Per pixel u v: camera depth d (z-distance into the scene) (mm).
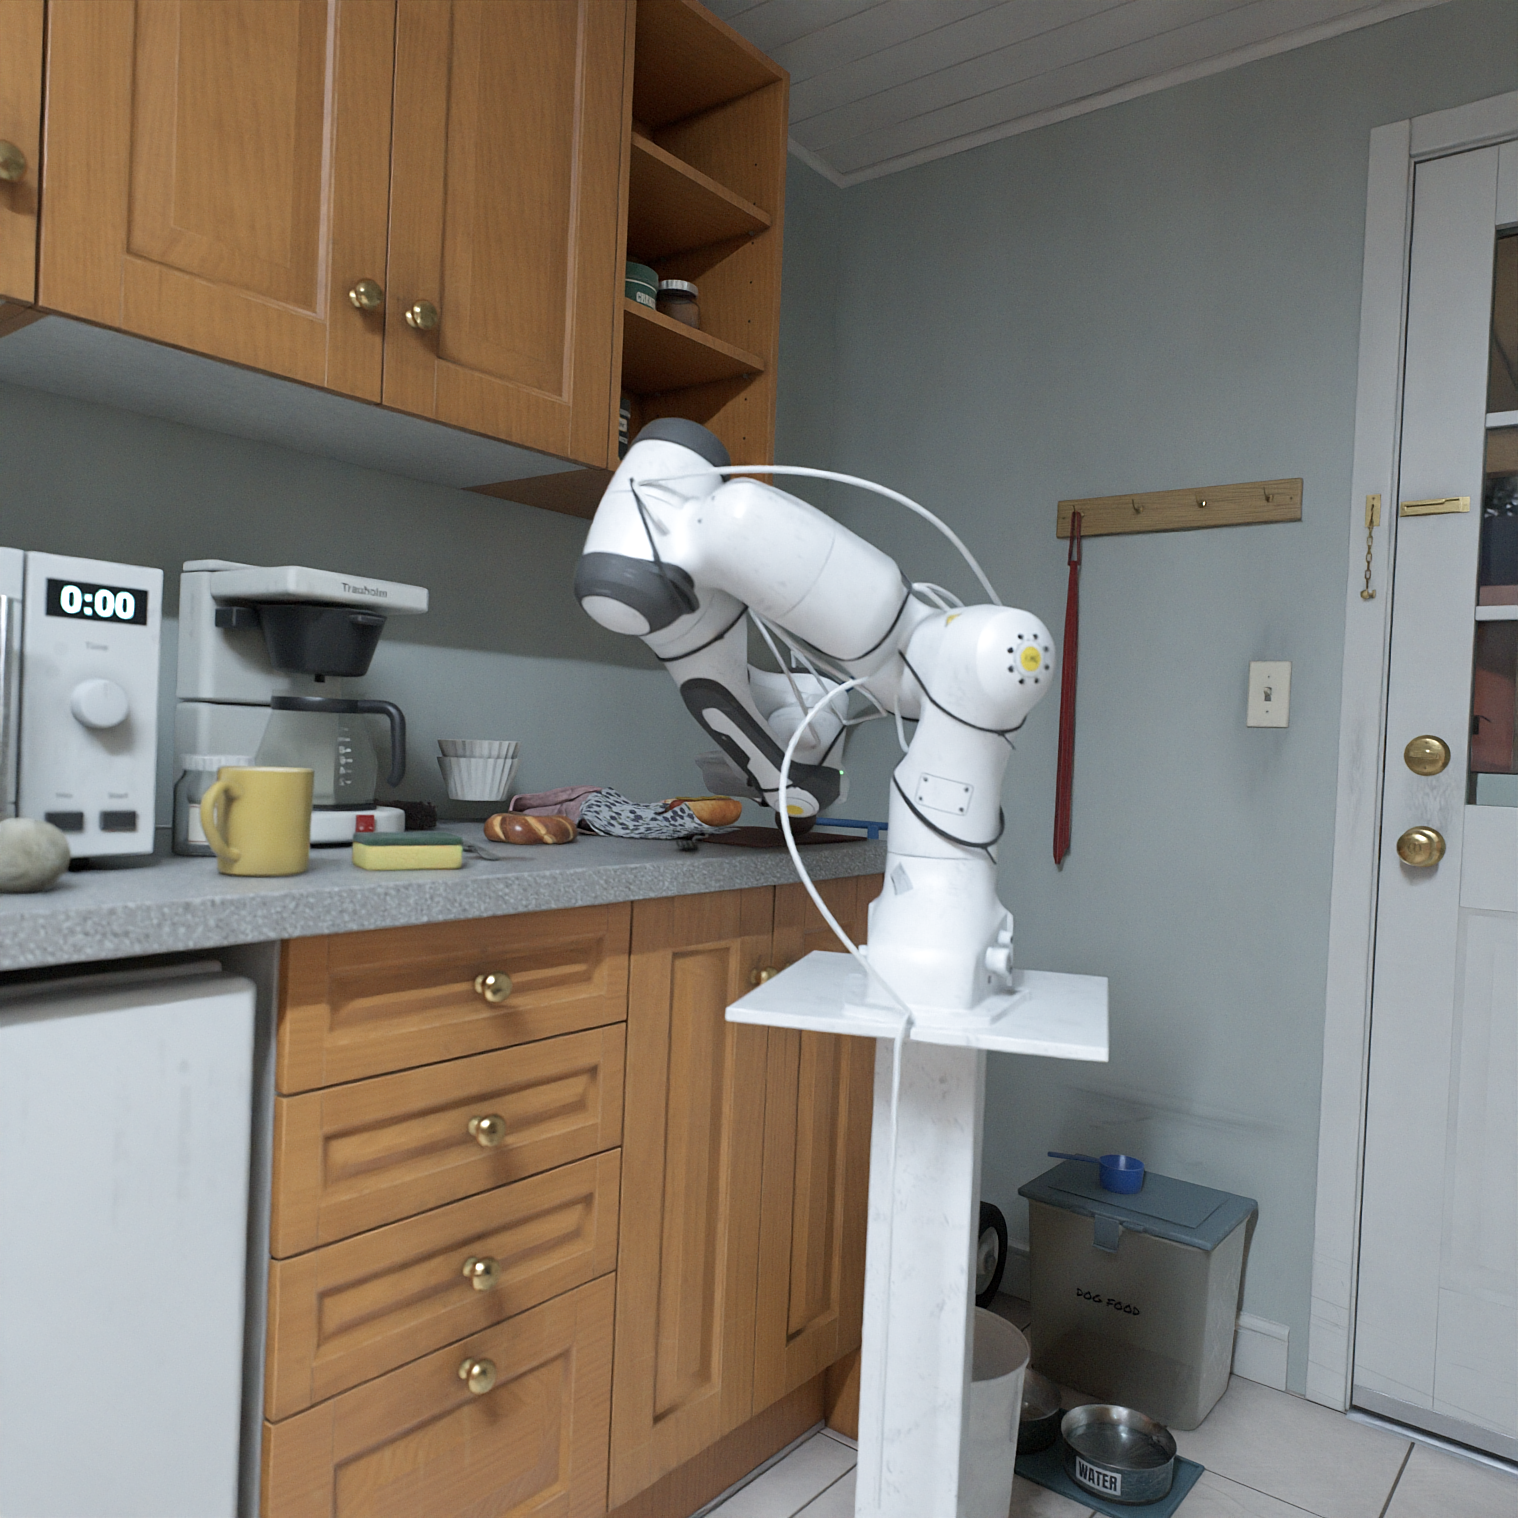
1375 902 1924
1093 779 2221
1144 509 2152
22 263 1070
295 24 1264
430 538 1802
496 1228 1226
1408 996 1894
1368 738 1918
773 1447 1726
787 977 1244
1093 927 2217
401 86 1366
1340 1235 1933
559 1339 1295
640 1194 1386
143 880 1004
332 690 1510
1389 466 1904
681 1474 1566
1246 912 2048
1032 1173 2286
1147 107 2176
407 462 1657
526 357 1529
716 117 2000
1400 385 1911
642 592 1072
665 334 1772
